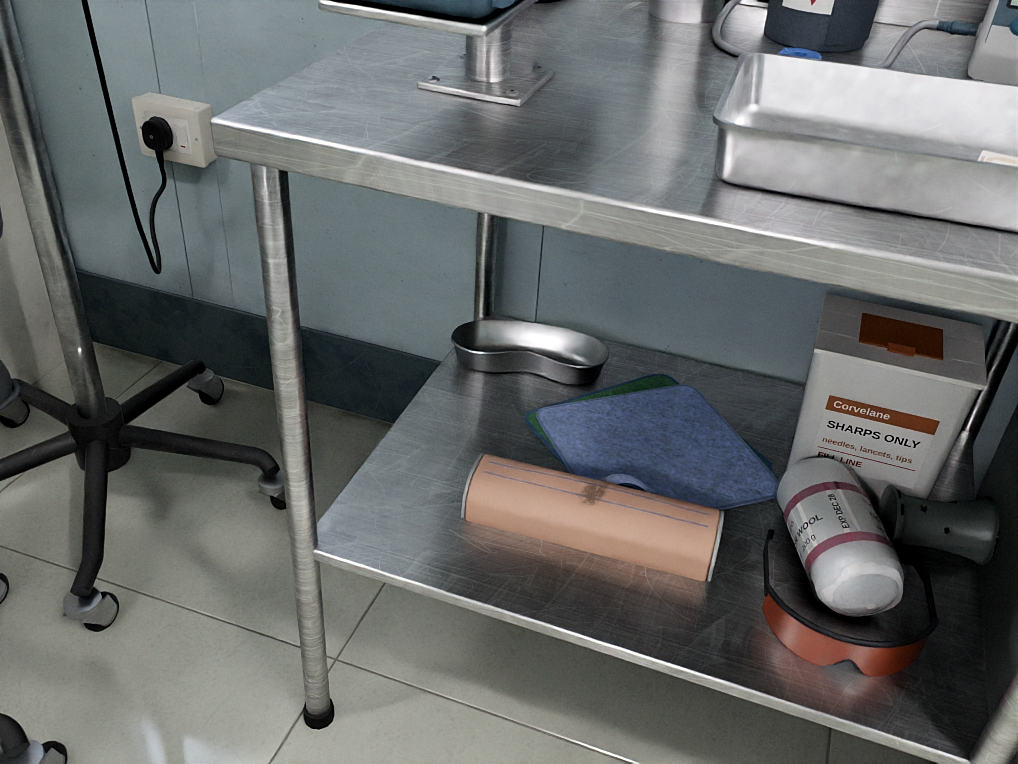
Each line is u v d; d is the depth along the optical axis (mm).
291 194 1457
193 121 1402
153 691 1176
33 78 1508
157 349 1729
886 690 886
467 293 1442
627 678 1228
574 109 769
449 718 1166
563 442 1147
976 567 1022
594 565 991
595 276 1351
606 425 1179
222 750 1117
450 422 1173
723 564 1003
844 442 1044
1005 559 1106
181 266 1613
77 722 1138
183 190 1524
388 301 1502
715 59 899
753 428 1197
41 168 1142
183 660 1215
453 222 1384
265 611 1285
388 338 1542
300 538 970
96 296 1710
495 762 1122
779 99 776
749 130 627
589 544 1001
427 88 785
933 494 1114
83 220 1633
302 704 1171
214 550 1369
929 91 741
